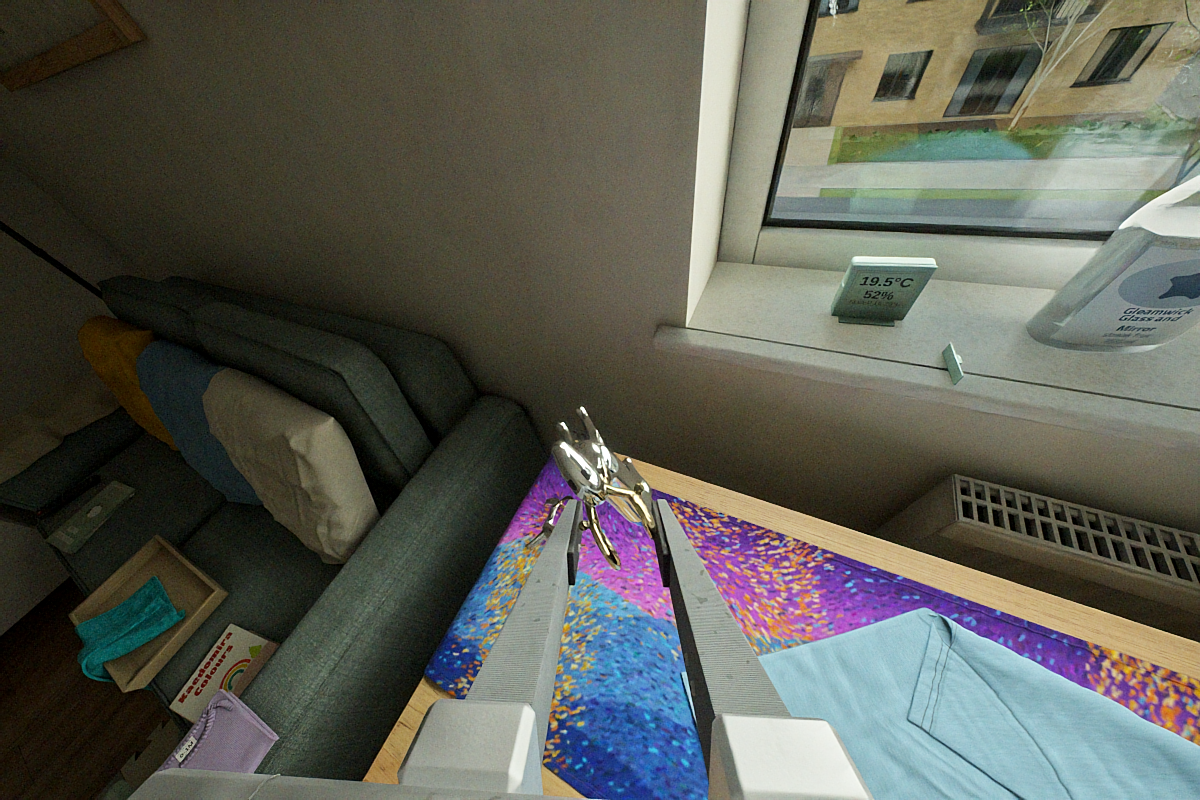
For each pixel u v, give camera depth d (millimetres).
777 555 426
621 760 343
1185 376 343
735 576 420
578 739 357
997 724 312
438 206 540
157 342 936
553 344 679
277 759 521
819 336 454
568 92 351
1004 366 383
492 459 795
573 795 335
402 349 757
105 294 1114
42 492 1172
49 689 1237
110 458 1282
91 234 1468
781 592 403
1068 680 315
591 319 582
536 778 58
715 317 509
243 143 628
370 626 612
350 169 562
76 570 1000
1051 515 415
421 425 840
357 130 498
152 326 1000
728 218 533
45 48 649
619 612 419
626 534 472
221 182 757
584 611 426
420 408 792
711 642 71
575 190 425
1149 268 308
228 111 583
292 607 799
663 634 398
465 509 744
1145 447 367
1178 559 376
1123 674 319
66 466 1199
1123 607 417
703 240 464
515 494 903
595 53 319
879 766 310
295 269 921
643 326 544
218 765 494
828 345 443
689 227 400
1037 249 413
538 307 617
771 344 460
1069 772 289
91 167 995
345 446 669
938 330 427
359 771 655
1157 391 339
